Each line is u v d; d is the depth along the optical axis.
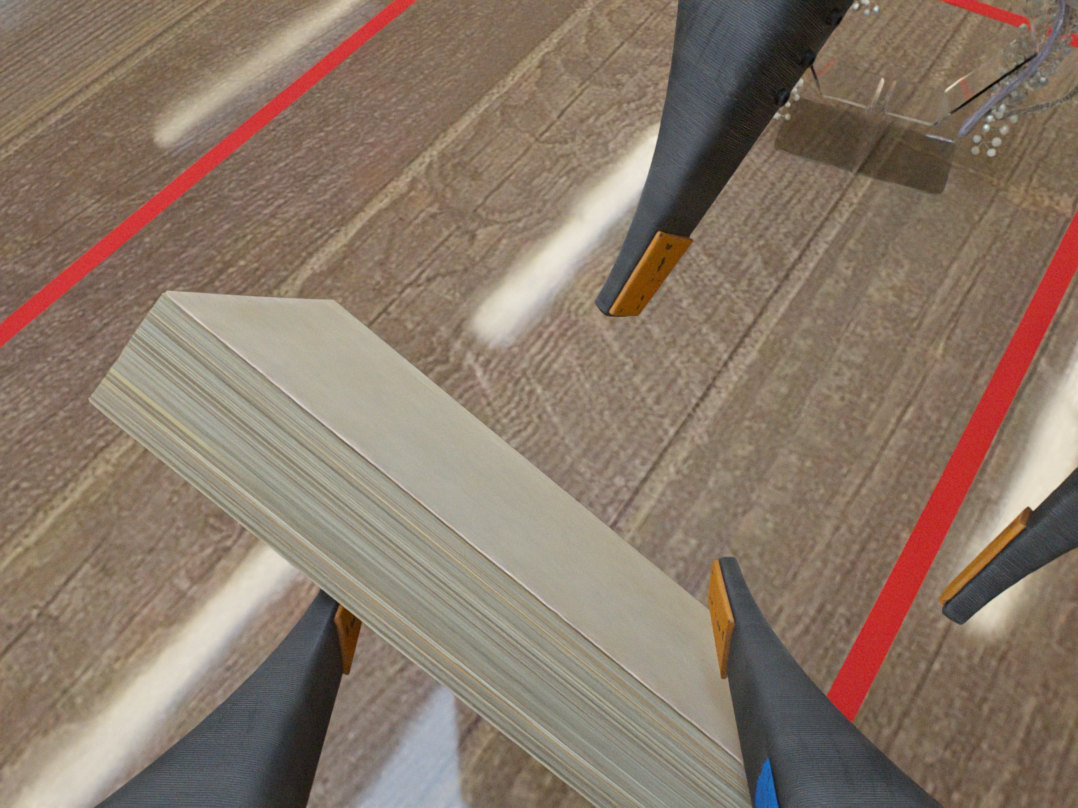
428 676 0.359
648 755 0.145
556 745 0.145
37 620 0.375
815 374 0.432
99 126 0.545
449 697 0.354
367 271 0.475
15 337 0.458
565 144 0.524
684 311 0.455
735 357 0.439
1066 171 0.502
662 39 0.575
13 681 0.362
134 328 0.459
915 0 0.592
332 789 0.337
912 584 0.374
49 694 0.358
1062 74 0.548
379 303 0.463
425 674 0.359
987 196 0.493
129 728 0.350
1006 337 0.441
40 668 0.364
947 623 0.364
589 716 0.144
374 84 0.559
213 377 0.138
